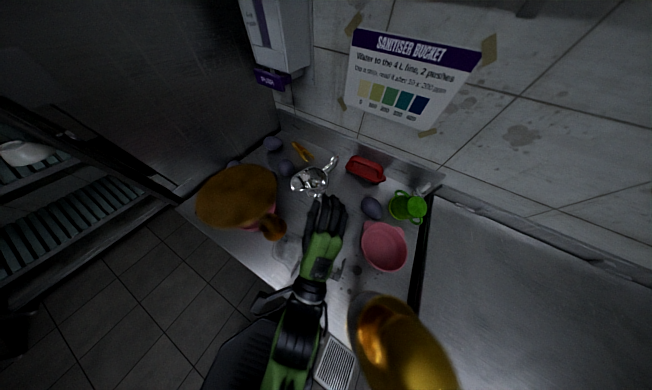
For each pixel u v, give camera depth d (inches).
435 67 11.49
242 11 11.98
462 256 14.96
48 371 29.29
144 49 10.58
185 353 32.05
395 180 21.41
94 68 9.27
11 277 29.41
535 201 14.83
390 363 4.38
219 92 15.91
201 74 13.95
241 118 19.47
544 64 9.07
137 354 31.46
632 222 12.26
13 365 29.39
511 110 11.17
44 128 32.62
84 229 34.96
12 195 33.59
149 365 30.71
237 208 5.77
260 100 20.79
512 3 8.21
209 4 12.41
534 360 10.83
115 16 9.13
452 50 10.45
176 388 29.26
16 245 31.86
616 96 8.63
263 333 28.00
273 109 23.60
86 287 37.29
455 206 18.57
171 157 14.72
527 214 16.16
